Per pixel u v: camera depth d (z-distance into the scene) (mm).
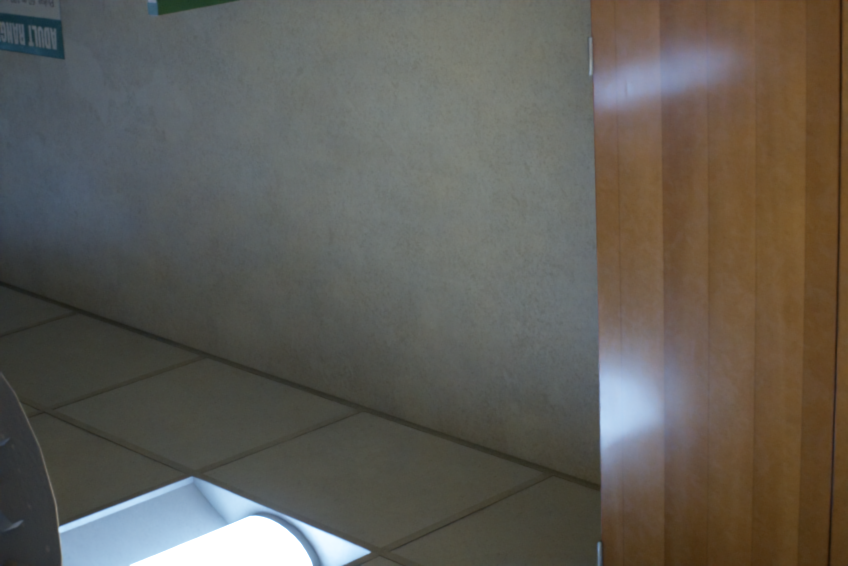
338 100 4124
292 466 3997
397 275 4122
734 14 2566
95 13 4759
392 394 4239
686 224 2728
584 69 3562
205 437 4185
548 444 3896
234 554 3618
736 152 2625
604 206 2841
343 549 3620
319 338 4389
